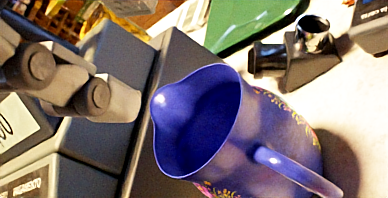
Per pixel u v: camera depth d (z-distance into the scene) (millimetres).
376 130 318
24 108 358
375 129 319
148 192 364
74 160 345
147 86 426
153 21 3596
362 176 308
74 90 120
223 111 365
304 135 299
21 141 395
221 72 318
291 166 242
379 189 293
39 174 350
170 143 333
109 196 354
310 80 399
